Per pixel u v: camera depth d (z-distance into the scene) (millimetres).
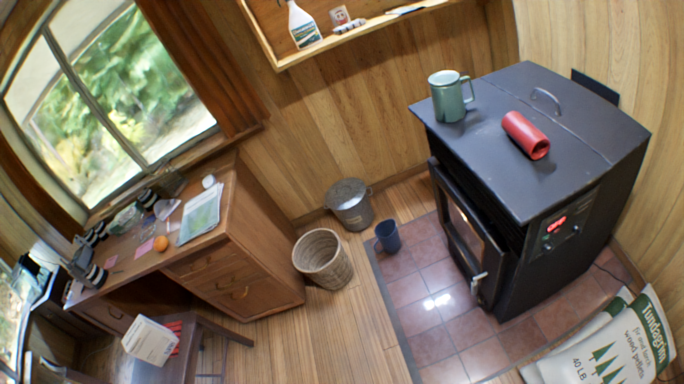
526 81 757
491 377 872
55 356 1460
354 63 1277
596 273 922
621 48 531
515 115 586
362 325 1262
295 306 1471
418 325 1151
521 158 570
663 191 551
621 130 482
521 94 723
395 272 1384
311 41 1016
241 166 1390
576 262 782
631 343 505
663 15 238
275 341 1357
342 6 999
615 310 707
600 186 489
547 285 828
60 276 1553
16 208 1194
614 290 824
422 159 1757
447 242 1383
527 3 870
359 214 1567
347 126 1497
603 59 647
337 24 1048
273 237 1396
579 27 679
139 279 1405
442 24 1211
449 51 1314
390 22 965
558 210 489
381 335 1192
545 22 840
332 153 1588
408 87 1414
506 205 510
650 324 491
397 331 1174
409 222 1567
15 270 1269
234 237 1019
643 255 721
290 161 1562
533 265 645
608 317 707
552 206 464
